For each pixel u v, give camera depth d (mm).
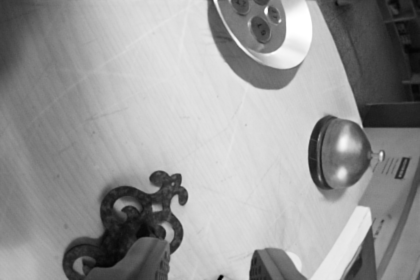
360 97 2193
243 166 232
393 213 1176
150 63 183
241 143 230
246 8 223
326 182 287
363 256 364
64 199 152
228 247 227
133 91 177
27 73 135
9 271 126
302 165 279
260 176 244
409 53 2983
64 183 152
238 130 228
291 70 267
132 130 178
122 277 54
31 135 139
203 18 206
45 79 143
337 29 1978
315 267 311
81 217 158
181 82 197
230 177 225
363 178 376
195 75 204
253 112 237
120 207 174
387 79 2708
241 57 228
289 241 274
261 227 248
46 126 145
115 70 169
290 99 266
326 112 305
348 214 352
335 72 319
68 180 154
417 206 1097
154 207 188
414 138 1504
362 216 351
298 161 275
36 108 141
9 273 125
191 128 203
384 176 1430
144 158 183
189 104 202
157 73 186
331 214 322
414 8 2335
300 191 279
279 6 252
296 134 272
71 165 155
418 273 819
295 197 275
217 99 215
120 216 174
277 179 257
